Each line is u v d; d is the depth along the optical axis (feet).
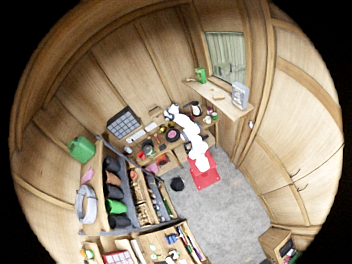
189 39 3.087
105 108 4.020
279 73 1.187
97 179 2.168
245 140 4.133
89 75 2.665
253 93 2.404
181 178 7.249
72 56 1.235
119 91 3.830
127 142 5.968
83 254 0.665
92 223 1.502
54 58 0.541
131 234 3.153
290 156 1.818
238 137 4.404
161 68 3.878
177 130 5.488
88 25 0.599
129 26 1.992
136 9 1.101
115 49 2.493
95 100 3.519
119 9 0.717
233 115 2.630
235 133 4.729
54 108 2.083
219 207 5.411
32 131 0.907
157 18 2.078
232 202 5.288
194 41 3.077
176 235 2.970
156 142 5.707
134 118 4.405
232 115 2.640
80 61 2.026
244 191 5.351
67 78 2.101
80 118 3.599
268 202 3.575
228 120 4.772
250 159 4.346
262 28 0.695
